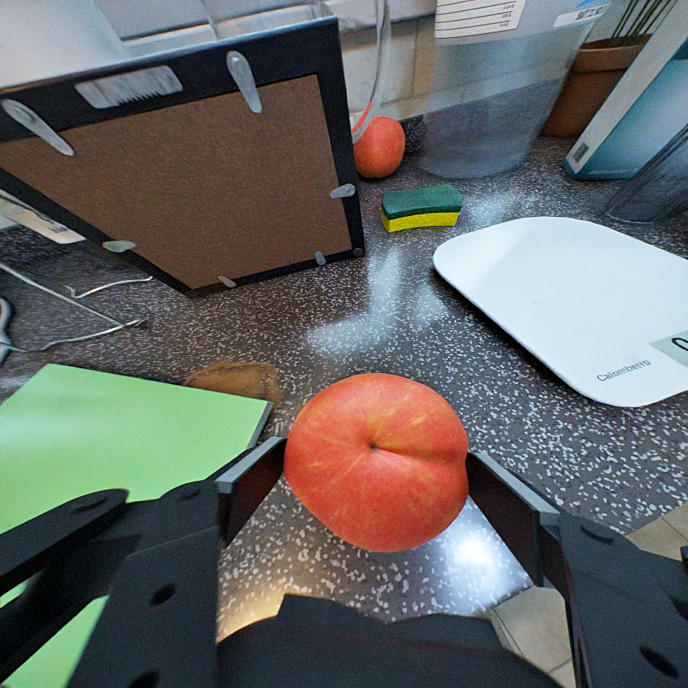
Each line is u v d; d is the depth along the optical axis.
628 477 0.109
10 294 0.277
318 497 0.066
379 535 0.060
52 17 0.126
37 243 0.301
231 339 0.191
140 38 0.199
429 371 0.153
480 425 0.130
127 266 0.281
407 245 0.235
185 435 0.138
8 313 0.248
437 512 0.062
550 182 0.272
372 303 0.195
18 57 0.131
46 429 0.152
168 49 0.208
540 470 0.115
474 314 0.175
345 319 0.188
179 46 0.208
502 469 0.073
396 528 0.059
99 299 0.248
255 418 0.139
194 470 0.126
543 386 0.138
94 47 0.141
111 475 0.130
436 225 0.248
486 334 0.164
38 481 0.133
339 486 0.064
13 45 0.127
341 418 0.076
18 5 0.119
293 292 0.215
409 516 0.060
